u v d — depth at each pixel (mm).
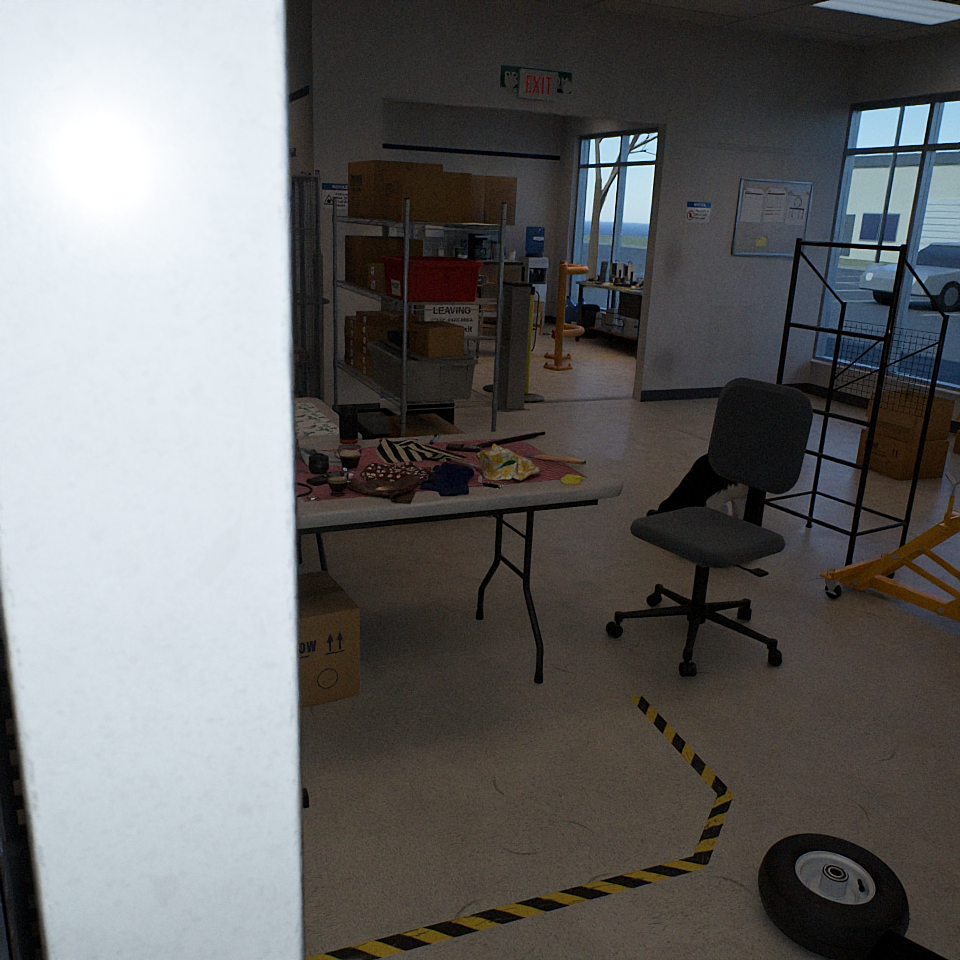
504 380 7294
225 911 535
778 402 3258
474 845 2284
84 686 463
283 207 437
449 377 4530
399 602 3669
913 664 3327
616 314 10916
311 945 1955
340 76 6119
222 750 504
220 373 444
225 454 457
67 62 382
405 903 2084
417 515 2597
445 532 4484
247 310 441
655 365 7809
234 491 464
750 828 2391
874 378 7822
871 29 6984
